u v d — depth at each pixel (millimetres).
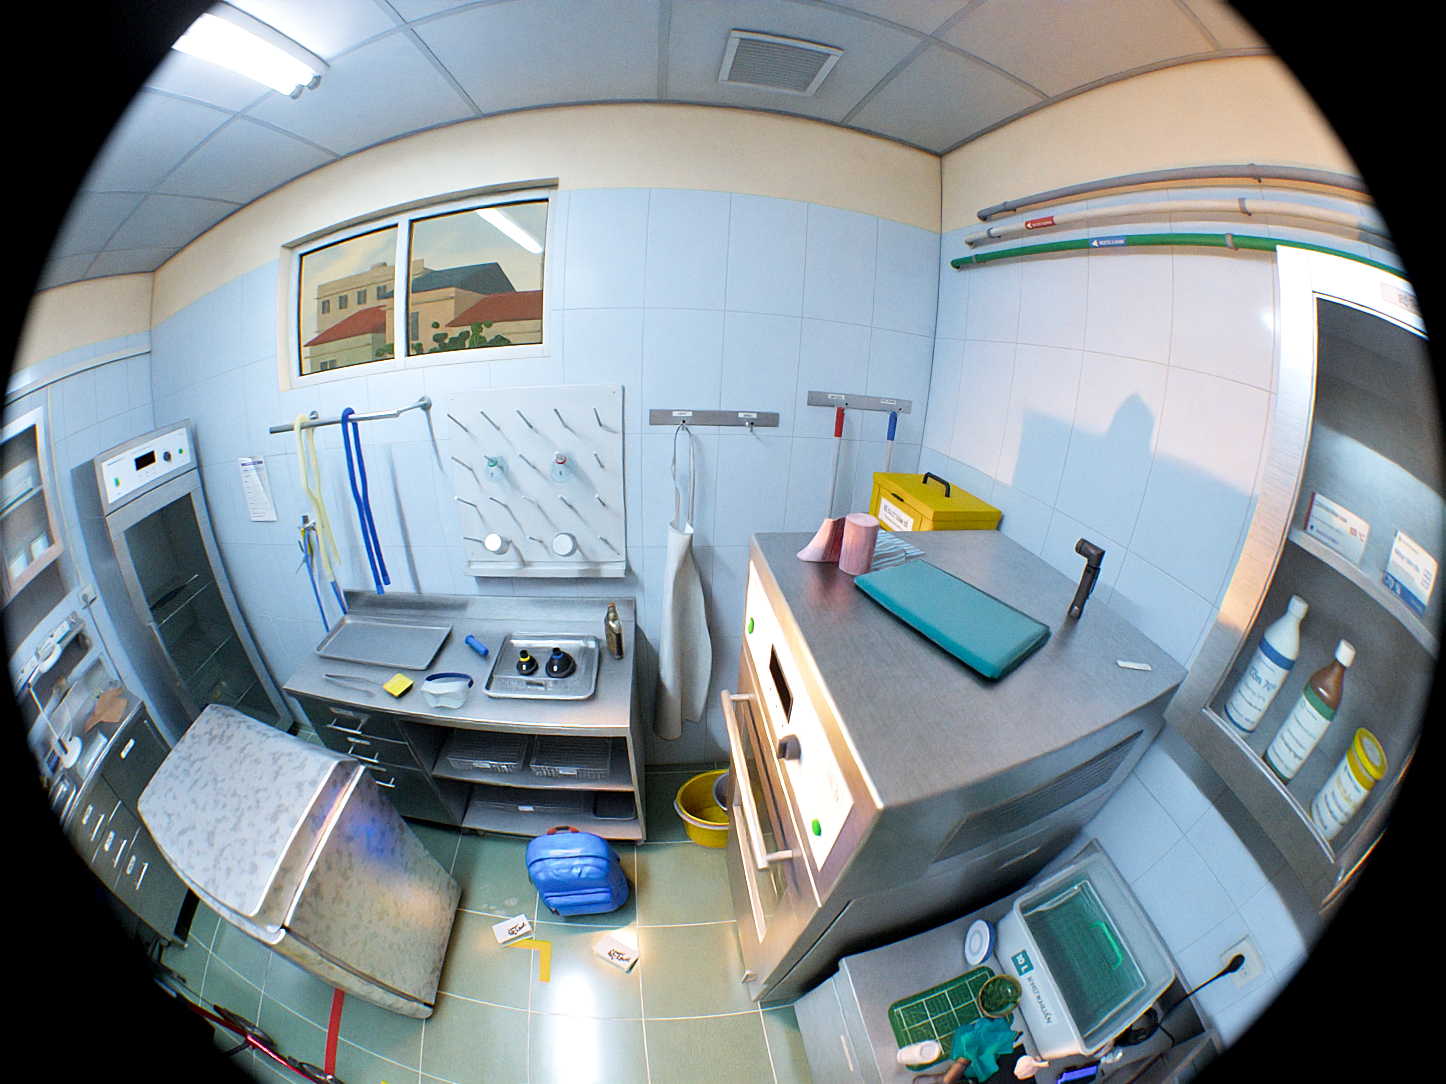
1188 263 415
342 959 425
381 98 577
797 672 606
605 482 1427
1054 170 675
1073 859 638
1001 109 699
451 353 1255
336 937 455
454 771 1256
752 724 914
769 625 770
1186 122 241
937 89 712
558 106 920
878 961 536
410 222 1051
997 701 465
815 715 526
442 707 1099
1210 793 358
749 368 1361
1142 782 539
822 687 512
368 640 1302
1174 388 532
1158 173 369
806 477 1528
